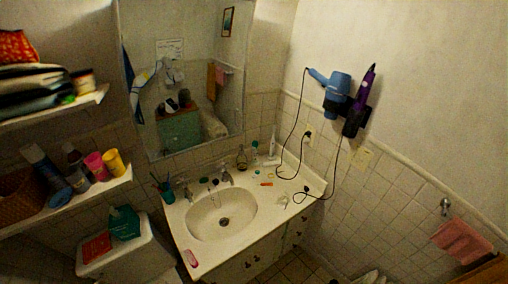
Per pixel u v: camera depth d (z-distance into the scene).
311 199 0.935
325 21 0.607
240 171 0.963
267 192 0.896
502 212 0.378
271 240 0.846
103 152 0.351
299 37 0.728
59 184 0.184
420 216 0.634
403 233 0.718
